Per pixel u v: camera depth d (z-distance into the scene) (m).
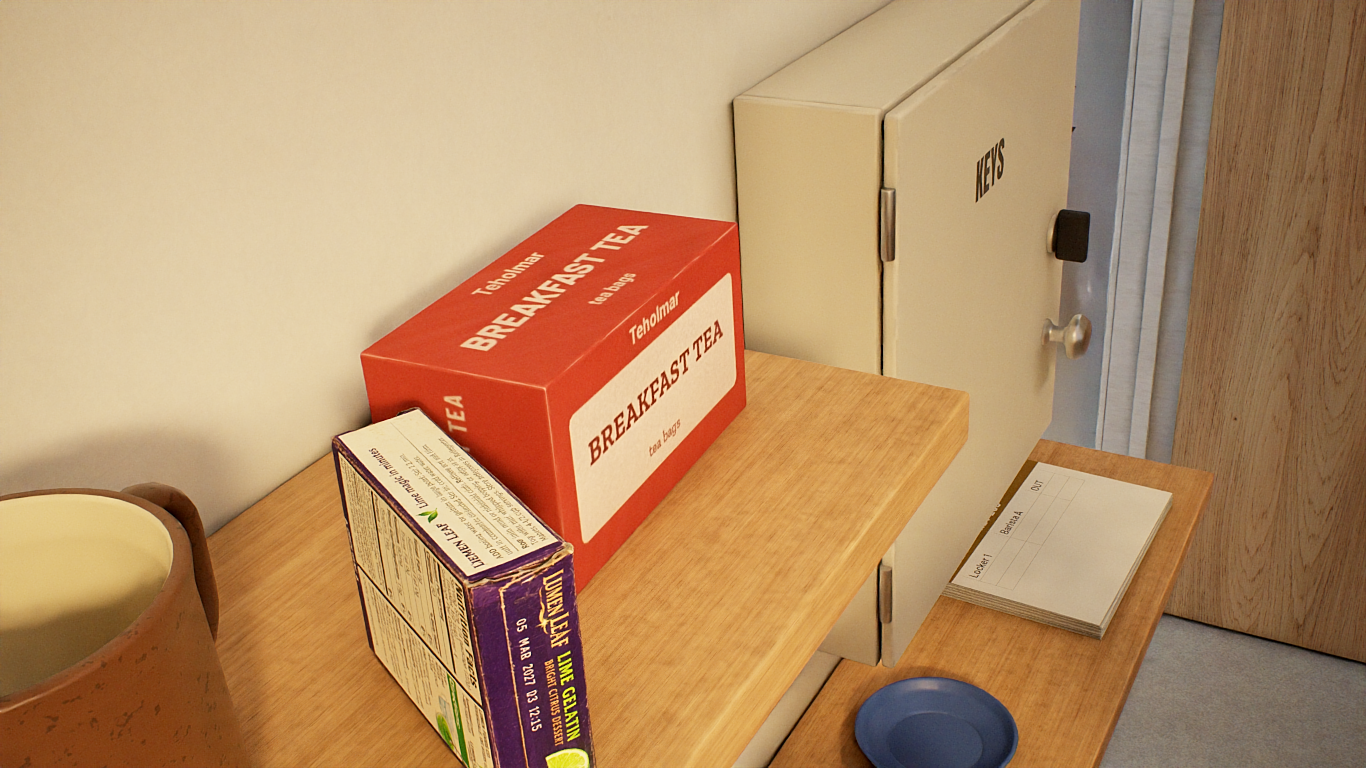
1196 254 2.188
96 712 0.265
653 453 0.455
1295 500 2.287
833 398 0.524
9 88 0.379
